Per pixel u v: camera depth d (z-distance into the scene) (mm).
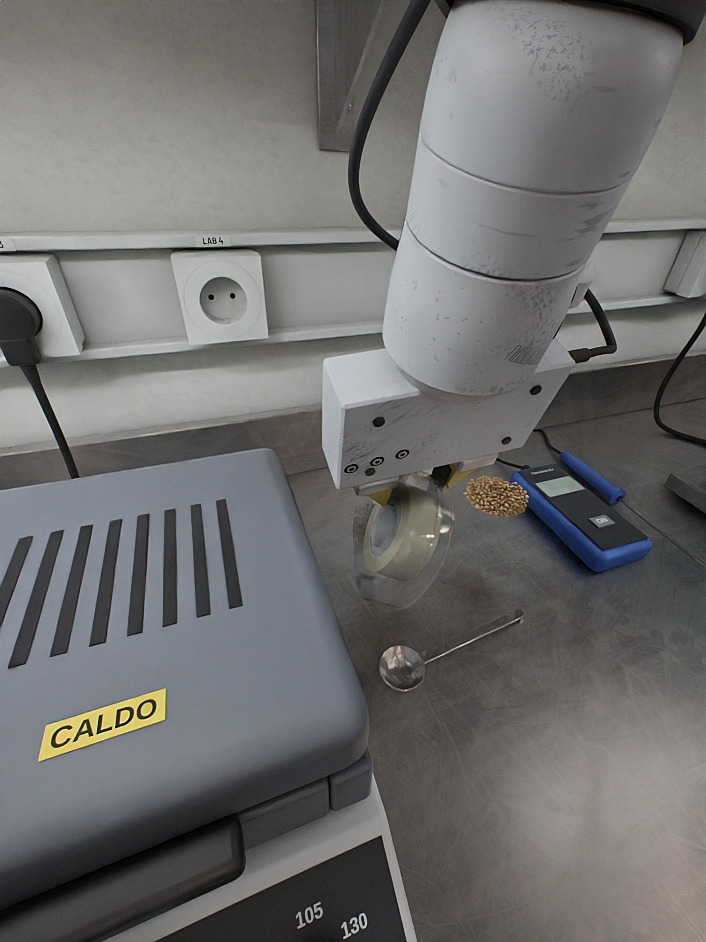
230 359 466
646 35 105
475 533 481
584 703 334
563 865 259
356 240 413
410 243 158
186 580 212
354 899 188
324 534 474
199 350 450
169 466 287
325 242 405
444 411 220
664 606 409
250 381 488
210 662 179
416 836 267
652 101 111
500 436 260
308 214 414
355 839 197
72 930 137
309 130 378
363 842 197
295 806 179
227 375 475
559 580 430
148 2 309
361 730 166
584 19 104
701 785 294
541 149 114
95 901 141
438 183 135
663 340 675
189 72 334
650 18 108
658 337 668
